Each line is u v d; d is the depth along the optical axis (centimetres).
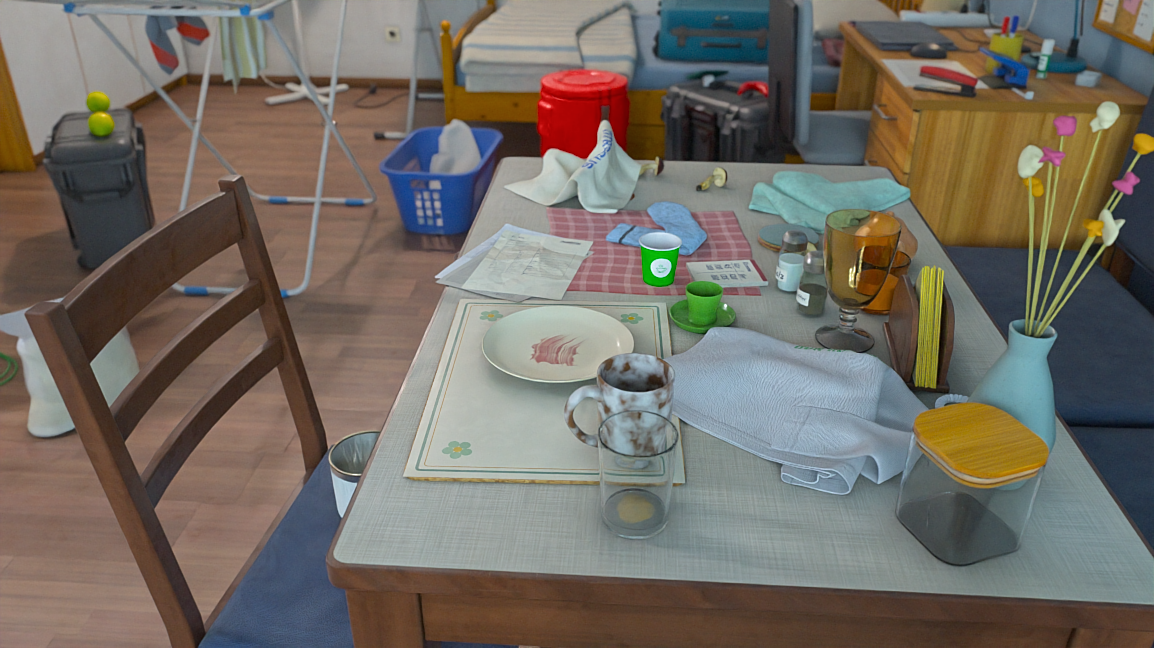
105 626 172.6
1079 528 87.8
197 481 210.5
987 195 234.5
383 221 347.7
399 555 84.1
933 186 234.3
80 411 95.8
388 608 86.7
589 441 95.0
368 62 514.8
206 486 208.9
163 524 197.6
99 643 169.0
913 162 231.6
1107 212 77.4
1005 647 84.9
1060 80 241.3
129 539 103.9
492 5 486.0
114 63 448.3
